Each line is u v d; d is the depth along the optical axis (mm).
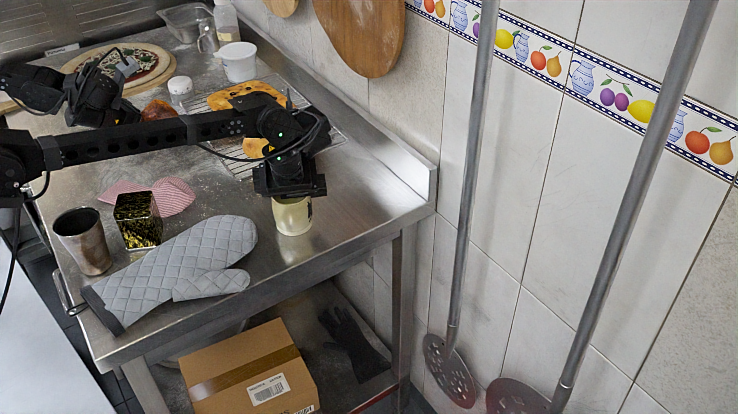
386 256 1576
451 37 993
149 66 1649
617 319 917
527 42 852
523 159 959
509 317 1179
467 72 993
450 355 1351
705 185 699
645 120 735
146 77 1589
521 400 1266
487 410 1309
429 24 1029
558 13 785
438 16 1000
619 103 758
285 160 989
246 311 1192
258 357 1571
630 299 877
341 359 1691
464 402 1391
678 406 877
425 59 1080
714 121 659
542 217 974
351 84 1363
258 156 1266
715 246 720
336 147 1327
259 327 1646
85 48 1787
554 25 799
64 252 1118
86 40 1818
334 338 1736
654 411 926
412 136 1224
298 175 1048
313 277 1175
